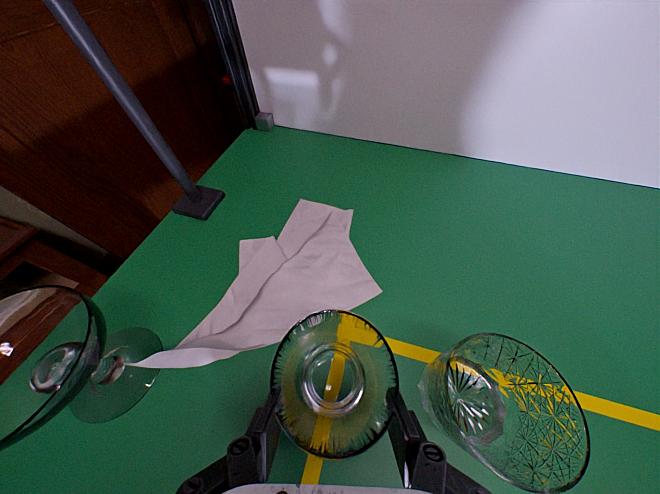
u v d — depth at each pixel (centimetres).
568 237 32.0
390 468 19.1
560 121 33.9
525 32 27.8
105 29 70.0
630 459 19.3
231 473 9.7
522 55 29.5
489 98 34.1
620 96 29.9
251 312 24.5
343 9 30.9
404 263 29.9
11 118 58.3
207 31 106.7
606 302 26.8
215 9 33.2
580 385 22.2
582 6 25.0
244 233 32.9
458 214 34.6
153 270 29.6
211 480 9.9
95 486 18.6
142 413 21.3
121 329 25.5
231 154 43.3
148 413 21.3
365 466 19.2
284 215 34.7
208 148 120.2
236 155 43.1
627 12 24.5
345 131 45.2
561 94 31.4
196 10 99.1
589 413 21.0
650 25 24.8
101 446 20.0
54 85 63.4
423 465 10.0
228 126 134.5
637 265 29.5
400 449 12.2
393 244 31.6
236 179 39.3
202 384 22.5
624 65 27.6
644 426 20.5
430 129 40.2
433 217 34.3
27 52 57.7
